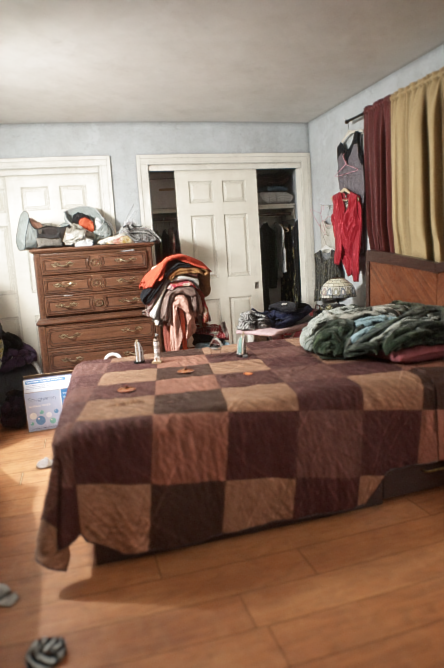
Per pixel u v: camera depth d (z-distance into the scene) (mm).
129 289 4269
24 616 1777
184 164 4763
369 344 2630
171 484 2051
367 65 3483
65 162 4464
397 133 3508
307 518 2317
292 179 5534
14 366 4302
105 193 4592
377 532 2181
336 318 3061
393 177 3591
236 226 4999
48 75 3273
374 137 3762
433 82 3127
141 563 2072
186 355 3295
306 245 5185
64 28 2620
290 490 2208
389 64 3480
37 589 1931
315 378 2488
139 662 1541
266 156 4957
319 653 1531
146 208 4708
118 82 3519
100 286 4198
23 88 3474
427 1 2553
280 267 5523
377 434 2302
